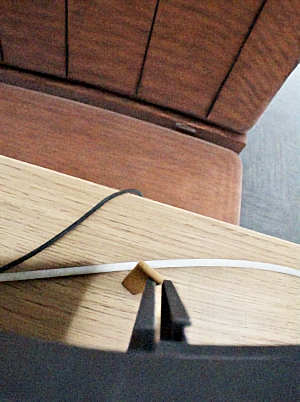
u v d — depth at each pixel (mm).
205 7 417
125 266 200
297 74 1945
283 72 495
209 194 588
